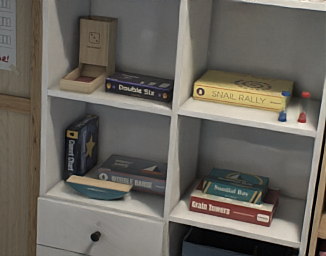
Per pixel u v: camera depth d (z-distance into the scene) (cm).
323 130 202.4
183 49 208.2
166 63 245.5
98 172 245.2
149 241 228.0
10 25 277.9
